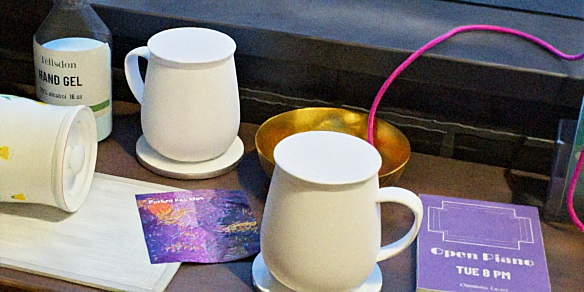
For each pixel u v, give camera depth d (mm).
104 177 937
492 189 947
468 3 1149
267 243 779
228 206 903
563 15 1049
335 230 747
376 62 973
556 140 967
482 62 943
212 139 935
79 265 819
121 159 974
